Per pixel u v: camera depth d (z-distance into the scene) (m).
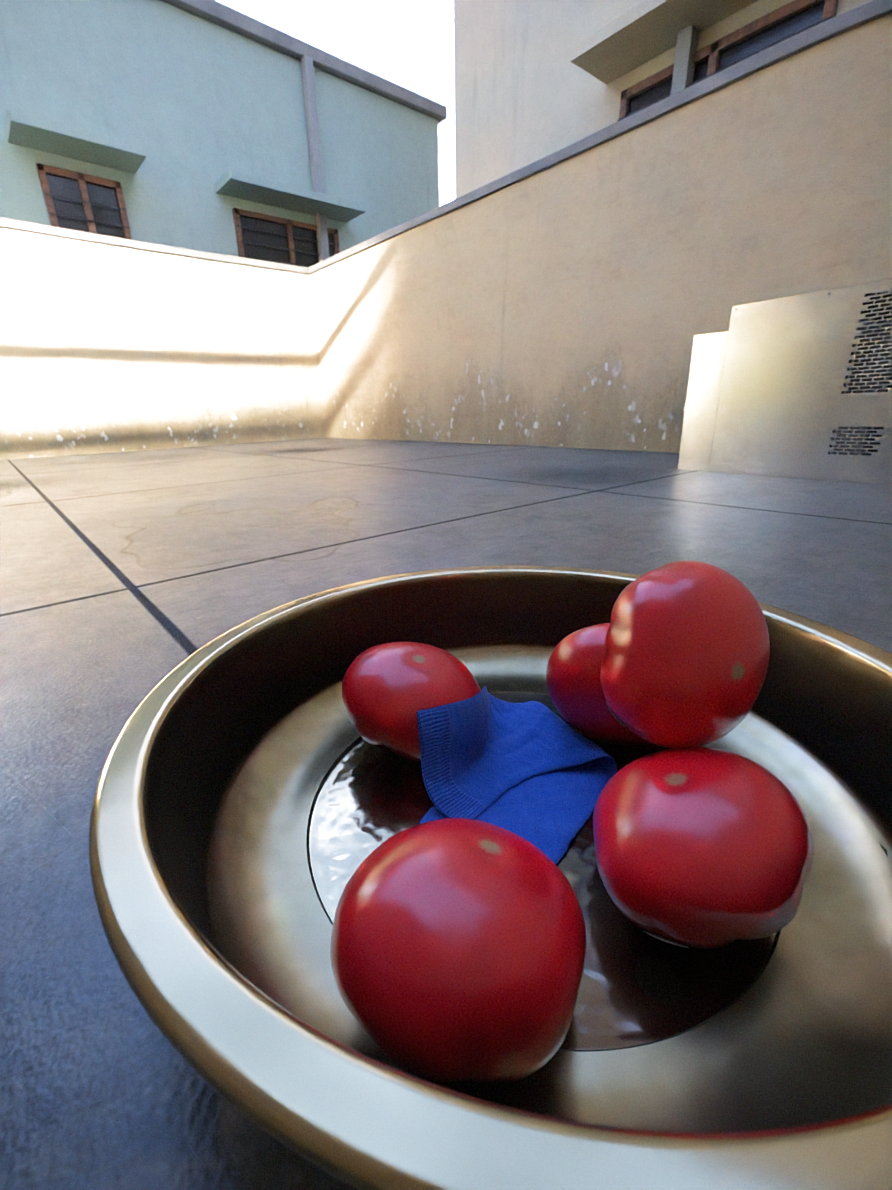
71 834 0.326
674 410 2.602
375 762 0.382
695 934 0.218
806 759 0.343
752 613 0.279
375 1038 0.175
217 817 0.305
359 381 4.586
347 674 0.380
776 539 0.961
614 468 2.071
